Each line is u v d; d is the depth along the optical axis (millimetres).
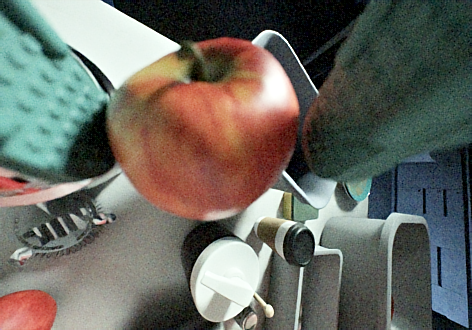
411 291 425
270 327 300
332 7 2241
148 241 223
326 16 2151
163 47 244
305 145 55
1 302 136
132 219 215
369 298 302
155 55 238
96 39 203
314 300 350
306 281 374
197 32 1209
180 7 1152
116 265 204
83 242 189
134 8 1005
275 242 245
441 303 2314
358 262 330
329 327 316
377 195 2746
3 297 142
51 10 184
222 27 1322
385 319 265
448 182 2477
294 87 206
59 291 178
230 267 182
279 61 191
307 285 370
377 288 294
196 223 258
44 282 172
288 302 276
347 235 364
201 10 1234
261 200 328
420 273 419
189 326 206
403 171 2952
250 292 164
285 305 280
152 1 1058
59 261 179
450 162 2499
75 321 183
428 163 2699
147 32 233
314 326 339
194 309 251
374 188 2696
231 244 184
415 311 414
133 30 224
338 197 476
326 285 336
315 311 343
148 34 234
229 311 179
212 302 169
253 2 1505
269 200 339
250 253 196
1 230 159
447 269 2327
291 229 232
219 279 148
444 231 2417
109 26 211
